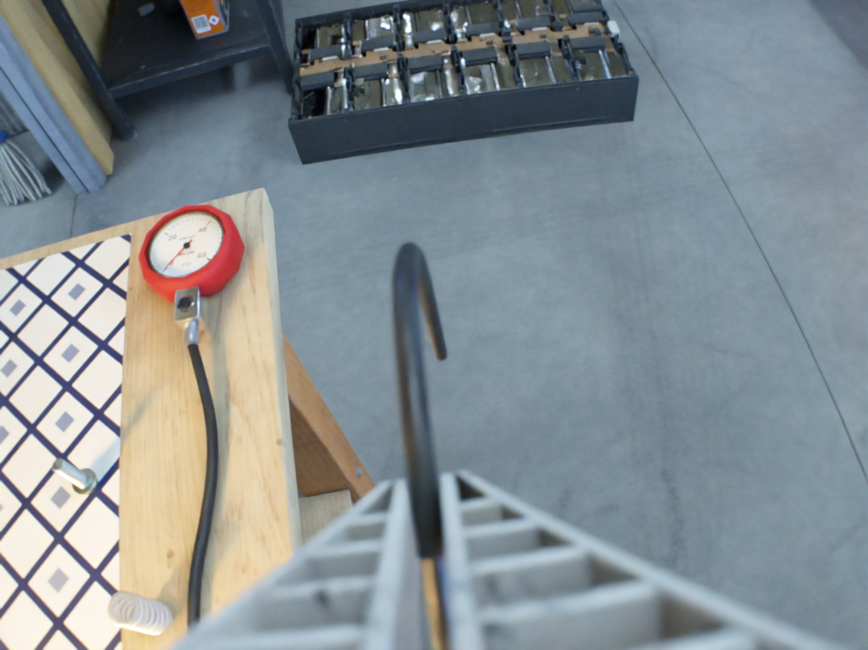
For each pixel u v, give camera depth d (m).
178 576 0.504
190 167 2.011
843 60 1.953
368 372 1.593
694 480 1.375
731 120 1.859
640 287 1.619
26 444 0.576
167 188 1.979
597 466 1.418
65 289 0.660
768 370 1.472
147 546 0.518
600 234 1.709
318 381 1.597
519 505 0.080
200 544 0.505
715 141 1.825
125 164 2.062
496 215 1.776
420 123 1.855
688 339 1.536
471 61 1.884
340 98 1.877
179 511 0.530
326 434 1.023
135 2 2.171
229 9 2.049
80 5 2.004
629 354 1.536
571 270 1.666
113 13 2.295
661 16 2.127
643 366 1.517
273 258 0.675
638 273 1.639
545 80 1.819
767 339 1.510
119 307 0.639
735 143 1.814
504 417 1.499
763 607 1.226
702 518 1.333
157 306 0.634
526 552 0.073
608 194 1.770
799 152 1.775
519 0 2.020
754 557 1.278
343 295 1.708
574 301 1.622
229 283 0.637
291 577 0.069
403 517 0.084
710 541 1.308
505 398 1.521
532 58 1.871
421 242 1.761
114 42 2.057
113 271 0.662
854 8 2.090
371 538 0.084
